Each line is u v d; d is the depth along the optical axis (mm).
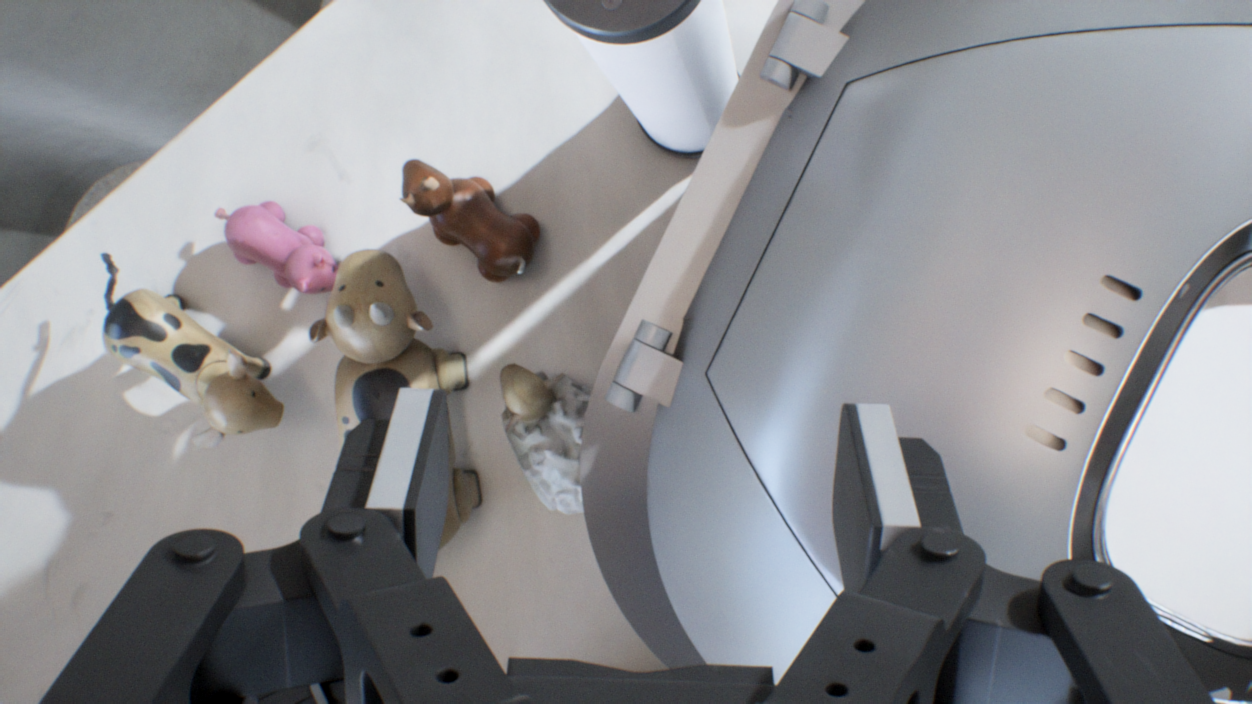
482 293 697
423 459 233
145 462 713
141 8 1043
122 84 1095
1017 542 362
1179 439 369
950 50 382
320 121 702
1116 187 359
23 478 718
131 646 192
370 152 700
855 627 191
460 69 696
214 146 707
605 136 691
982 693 215
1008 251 364
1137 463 370
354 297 619
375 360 630
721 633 408
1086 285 358
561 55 692
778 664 397
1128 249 357
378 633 188
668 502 419
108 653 191
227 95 706
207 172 707
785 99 429
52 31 959
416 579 206
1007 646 211
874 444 241
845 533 247
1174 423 369
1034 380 360
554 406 648
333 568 207
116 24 1022
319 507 706
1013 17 378
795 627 388
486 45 695
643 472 435
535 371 696
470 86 696
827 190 393
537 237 674
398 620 190
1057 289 360
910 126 380
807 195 398
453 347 699
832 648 188
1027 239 363
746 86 430
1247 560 368
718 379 403
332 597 202
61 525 717
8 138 1192
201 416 710
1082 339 358
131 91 1117
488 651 185
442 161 698
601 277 692
